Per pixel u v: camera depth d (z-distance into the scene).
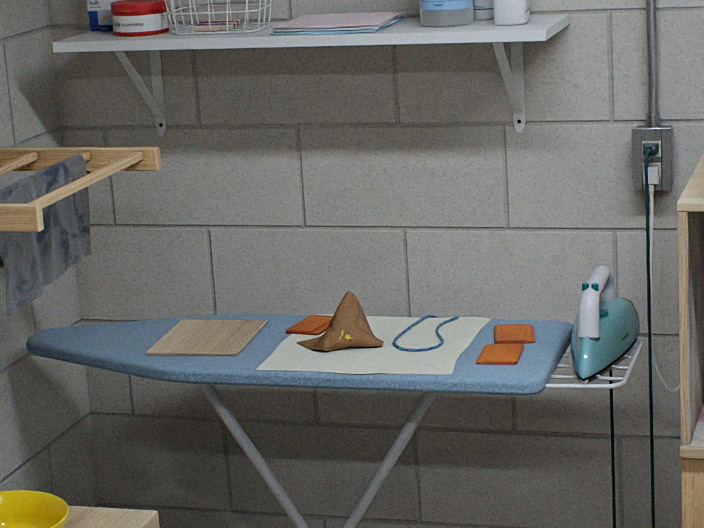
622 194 3.230
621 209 3.237
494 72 3.241
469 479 3.462
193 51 3.401
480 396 3.411
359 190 3.375
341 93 3.336
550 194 3.269
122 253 3.556
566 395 3.360
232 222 3.469
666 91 3.159
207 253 3.502
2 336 3.302
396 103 3.310
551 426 3.385
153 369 3.061
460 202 3.323
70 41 3.215
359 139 3.349
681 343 2.704
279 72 3.361
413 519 3.519
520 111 3.235
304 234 3.431
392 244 3.384
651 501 3.224
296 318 3.298
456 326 3.179
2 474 3.310
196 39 3.136
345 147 3.361
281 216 3.436
